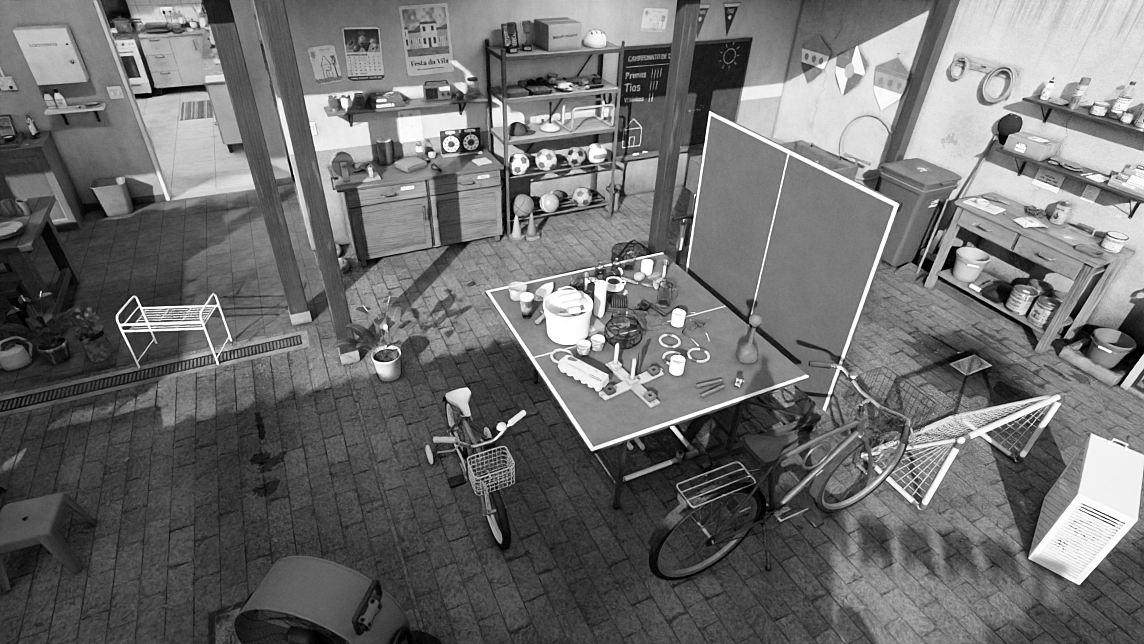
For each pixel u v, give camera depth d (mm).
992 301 5247
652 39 6298
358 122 5499
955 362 4849
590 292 3934
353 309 5171
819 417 4077
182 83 9732
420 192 5530
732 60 6838
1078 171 4695
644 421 3137
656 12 6157
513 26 5306
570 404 3220
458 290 5459
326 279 4167
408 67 5431
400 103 5369
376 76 5358
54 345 4460
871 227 3140
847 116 6643
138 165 6418
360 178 5347
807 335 3746
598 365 3486
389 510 3557
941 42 5475
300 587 2367
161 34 9327
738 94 7121
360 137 5575
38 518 3095
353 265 5745
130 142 6281
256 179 4260
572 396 3270
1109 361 4735
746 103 7254
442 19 5342
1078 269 4576
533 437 4061
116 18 9221
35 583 3131
